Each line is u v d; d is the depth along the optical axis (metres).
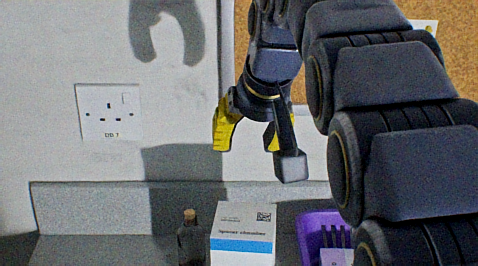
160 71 0.883
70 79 0.889
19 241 1.031
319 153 0.951
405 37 0.300
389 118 0.256
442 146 0.244
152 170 0.964
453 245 0.216
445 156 0.240
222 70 0.865
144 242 0.984
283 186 0.958
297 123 0.925
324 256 0.909
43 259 0.950
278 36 0.479
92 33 0.855
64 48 0.866
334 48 0.295
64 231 0.996
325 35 0.312
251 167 0.963
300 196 0.965
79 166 0.960
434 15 0.833
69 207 0.973
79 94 0.889
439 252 0.214
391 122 0.254
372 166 0.241
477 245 0.216
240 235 0.724
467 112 0.258
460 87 0.885
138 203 0.970
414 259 0.213
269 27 0.467
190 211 0.886
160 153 0.949
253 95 0.571
